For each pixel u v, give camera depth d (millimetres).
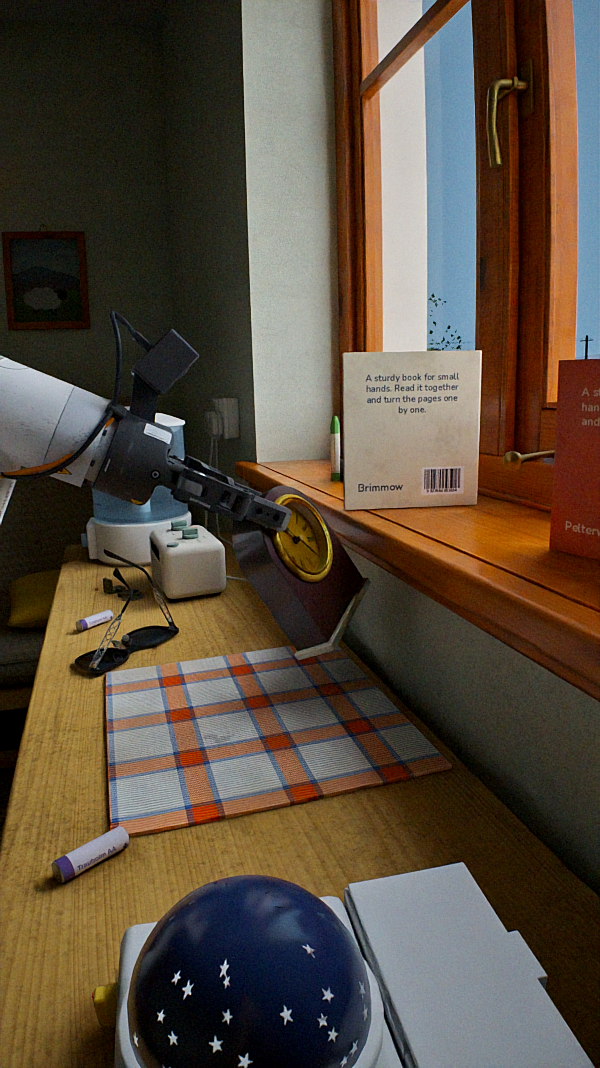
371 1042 216
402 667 637
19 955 306
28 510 2052
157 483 513
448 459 680
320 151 1108
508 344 695
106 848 378
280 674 636
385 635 672
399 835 402
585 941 307
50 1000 280
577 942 307
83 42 1996
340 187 1108
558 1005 271
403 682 638
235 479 1406
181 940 216
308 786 452
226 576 924
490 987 242
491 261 707
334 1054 197
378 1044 216
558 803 411
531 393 690
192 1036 191
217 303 1432
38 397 476
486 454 758
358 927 283
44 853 387
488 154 686
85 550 1187
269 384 1163
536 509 663
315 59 1071
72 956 307
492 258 704
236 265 1211
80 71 2015
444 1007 234
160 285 2243
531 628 372
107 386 2256
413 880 307
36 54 1960
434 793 444
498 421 725
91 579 996
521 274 685
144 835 406
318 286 1155
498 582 418
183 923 223
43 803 439
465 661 517
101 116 2067
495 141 624
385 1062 215
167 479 514
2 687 1609
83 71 2018
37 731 539
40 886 358
